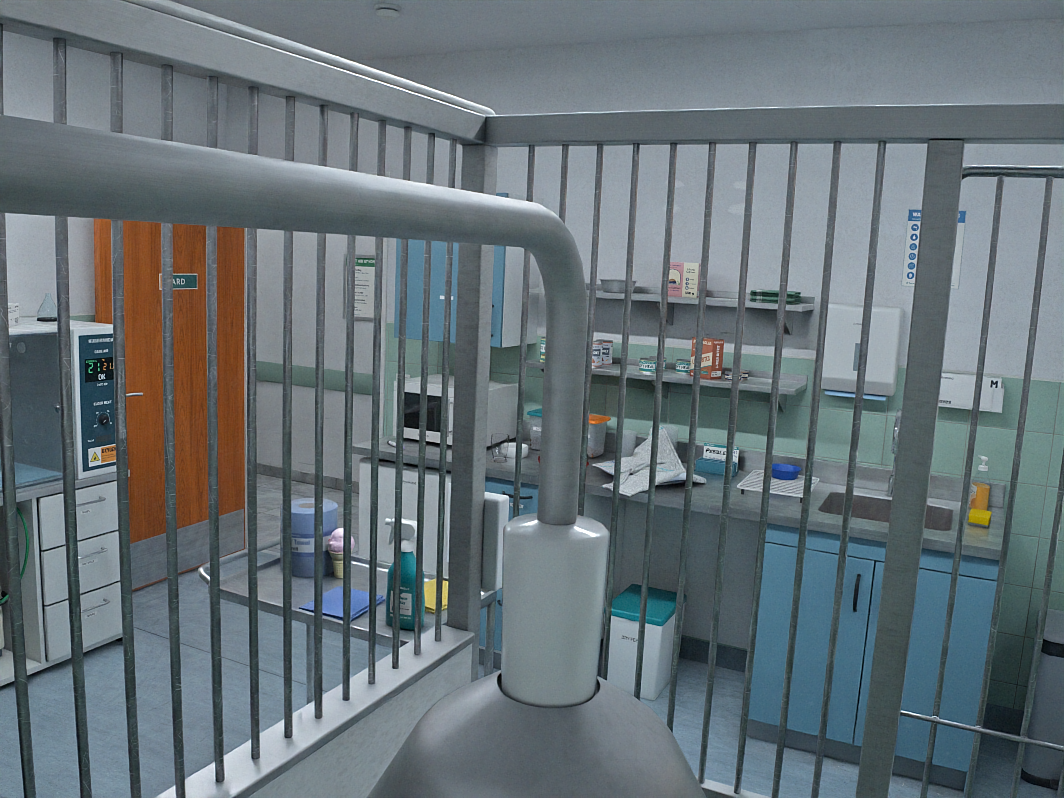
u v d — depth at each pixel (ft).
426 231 0.890
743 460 12.367
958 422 11.143
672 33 11.996
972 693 9.538
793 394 11.175
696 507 10.659
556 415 1.257
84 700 2.571
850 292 11.556
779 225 11.865
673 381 11.862
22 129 0.504
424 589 8.106
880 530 9.759
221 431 16.057
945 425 11.216
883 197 11.241
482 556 4.613
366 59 14.470
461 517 4.485
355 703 3.743
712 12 10.891
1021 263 10.618
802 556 3.793
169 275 2.699
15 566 2.334
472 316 4.325
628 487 11.077
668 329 12.722
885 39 11.007
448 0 10.919
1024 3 9.678
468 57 13.652
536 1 10.806
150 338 14.393
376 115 3.456
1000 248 10.704
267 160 0.693
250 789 3.119
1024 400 3.426
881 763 3.683
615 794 1.195
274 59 2.918
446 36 12.743
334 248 20.986
